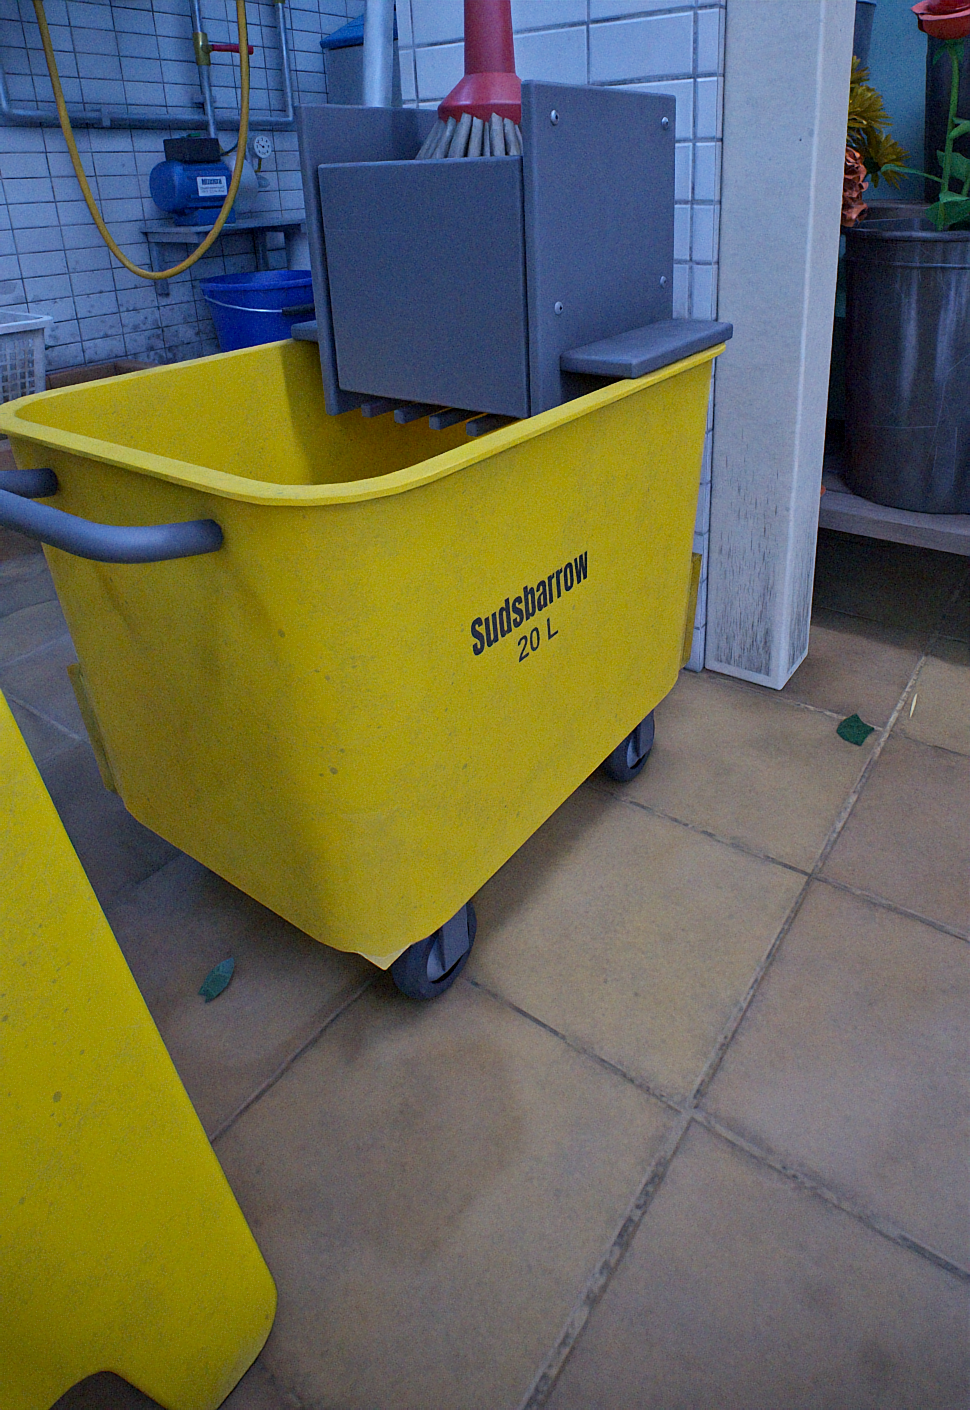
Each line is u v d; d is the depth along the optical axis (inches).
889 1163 17.25
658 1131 18.01
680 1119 18.22
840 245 51.95
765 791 27.80
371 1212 16.76
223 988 21.53
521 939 22.72
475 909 23.71
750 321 29.76
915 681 33.36
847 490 36.52
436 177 21.62
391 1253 16.10
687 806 27.28
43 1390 11.83
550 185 20.33
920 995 20.75
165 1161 13.54
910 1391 13.88
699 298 30.17
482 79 23.19
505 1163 17.52
